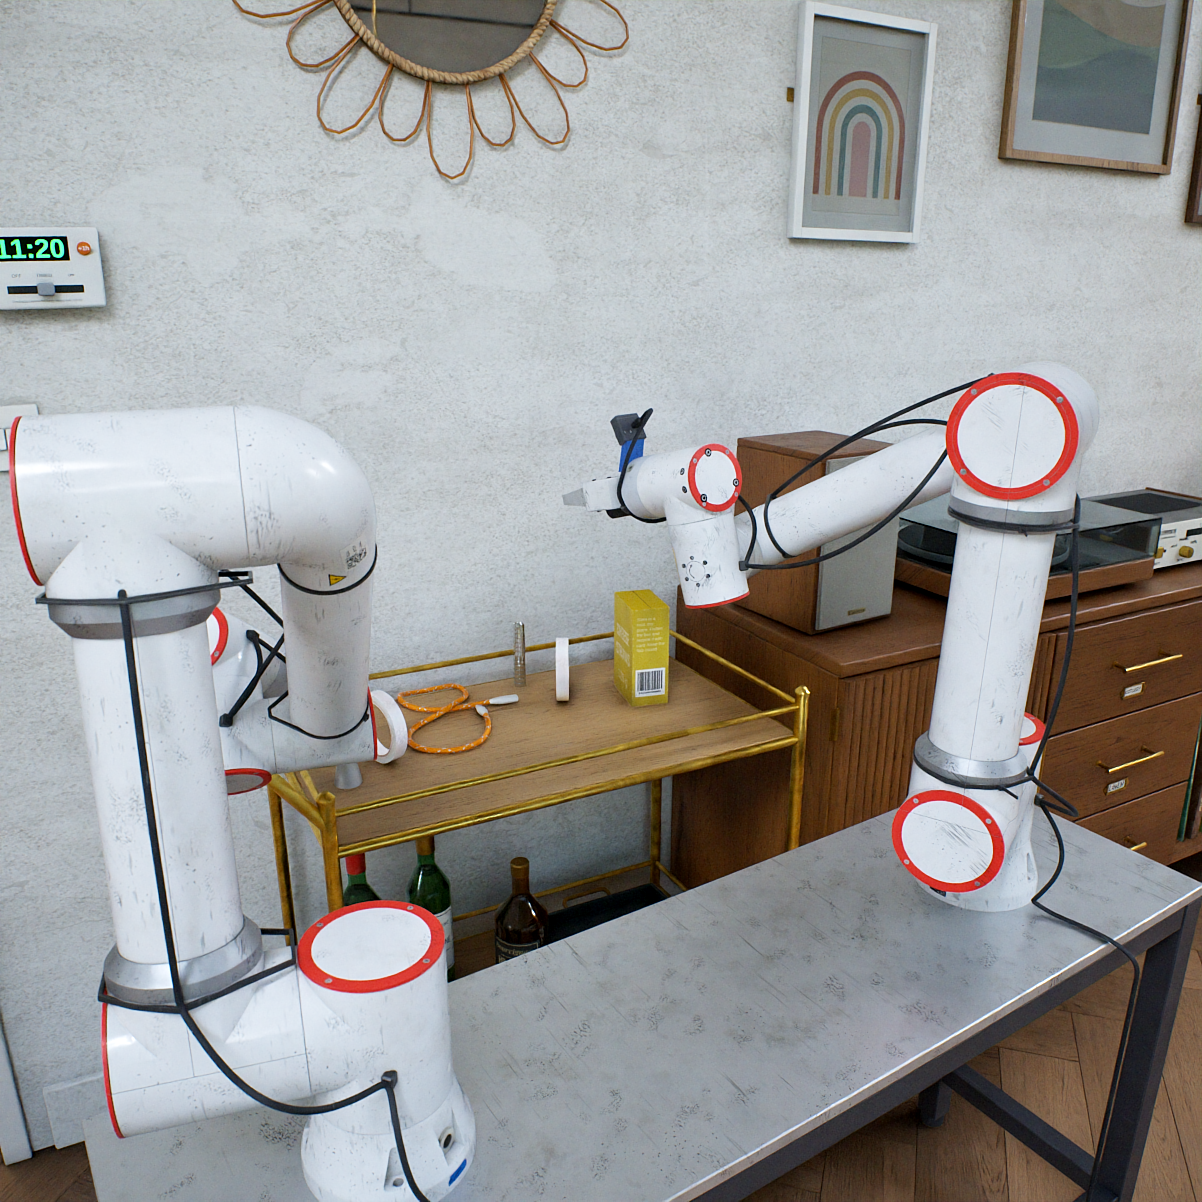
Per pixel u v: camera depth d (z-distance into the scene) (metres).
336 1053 0.767
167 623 0.689
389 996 0.767
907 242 1.916
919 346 2.026
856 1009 1.044
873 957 1.125
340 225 1.467
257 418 0.701
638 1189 0.836
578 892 2.005
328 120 1.421
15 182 1.272
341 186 1.453
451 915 1.683
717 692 1.668
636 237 1.684
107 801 0.710
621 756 1.448
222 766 0.755
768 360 1.870
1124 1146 1.365
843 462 1.548
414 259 1.529
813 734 1.597
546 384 1.682
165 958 0.727
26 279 1.281
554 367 1.681
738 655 1.753
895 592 1.849
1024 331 2.148
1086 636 1.744
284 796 1.167
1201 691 1.969
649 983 1.087
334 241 1.470
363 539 0.771
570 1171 0.854
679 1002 1.057
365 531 0.769
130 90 1.302
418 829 1.260
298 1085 0.765
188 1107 0.740
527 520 1.734
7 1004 1.549
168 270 1.381
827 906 1.218
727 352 1.825
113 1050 0.723
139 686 0.692
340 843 1.227
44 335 1.334
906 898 1.232
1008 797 1.048
